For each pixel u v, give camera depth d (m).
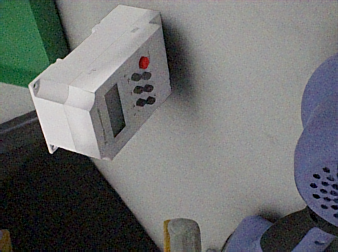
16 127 0.584
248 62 0.426
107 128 0.398
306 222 0.405
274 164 0.471
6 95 0.591
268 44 0.410
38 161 0.546
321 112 0.328
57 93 0.391
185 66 0.457
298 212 0.419
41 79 0.395
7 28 0.525
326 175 0.319
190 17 0.428
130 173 0.567
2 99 0.598
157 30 0.422
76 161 0.572
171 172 0.537
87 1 0.467
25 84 0.526
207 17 0.421
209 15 0.419
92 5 0.467
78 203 0.564
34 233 0.529
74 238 0.554
